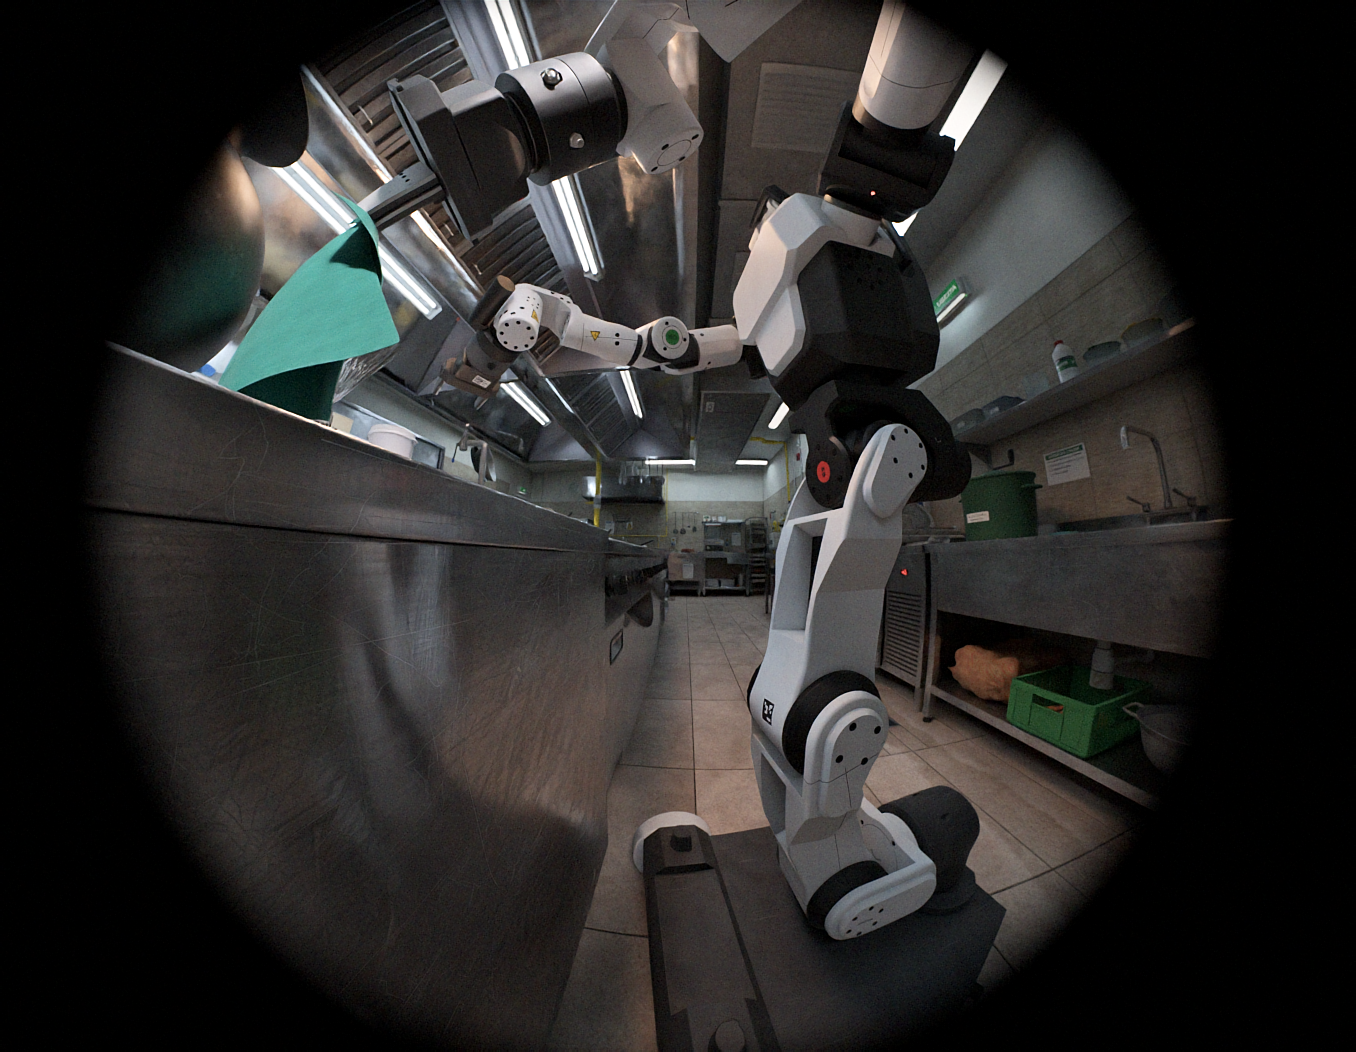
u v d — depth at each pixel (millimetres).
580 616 443
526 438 3833
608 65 123
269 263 813
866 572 325
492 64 506
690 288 1292
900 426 321
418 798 125
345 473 104
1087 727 421
